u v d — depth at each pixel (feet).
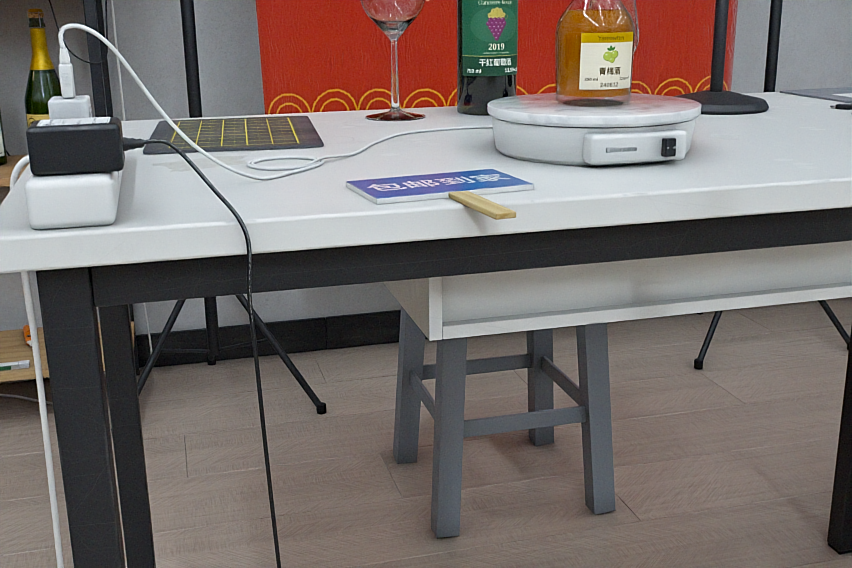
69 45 7.356
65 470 2.407
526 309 2.913
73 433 2.387
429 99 7.215
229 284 2.414
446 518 5.542
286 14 6.787
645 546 5.470
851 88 4.742
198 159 3.068
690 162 2.905
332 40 6.891
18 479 6.314
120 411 4.108
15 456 6.627
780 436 6.770
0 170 6.742
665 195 2.517
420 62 7.117
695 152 3.075
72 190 2.168
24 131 7.436
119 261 2.208
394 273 2.517
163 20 7.478
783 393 7.476
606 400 5.646
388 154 3.114
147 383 7.826
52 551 5.498
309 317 8.415
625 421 7.034
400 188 2.503
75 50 7.376
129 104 7.578
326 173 2.810
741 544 5.477
